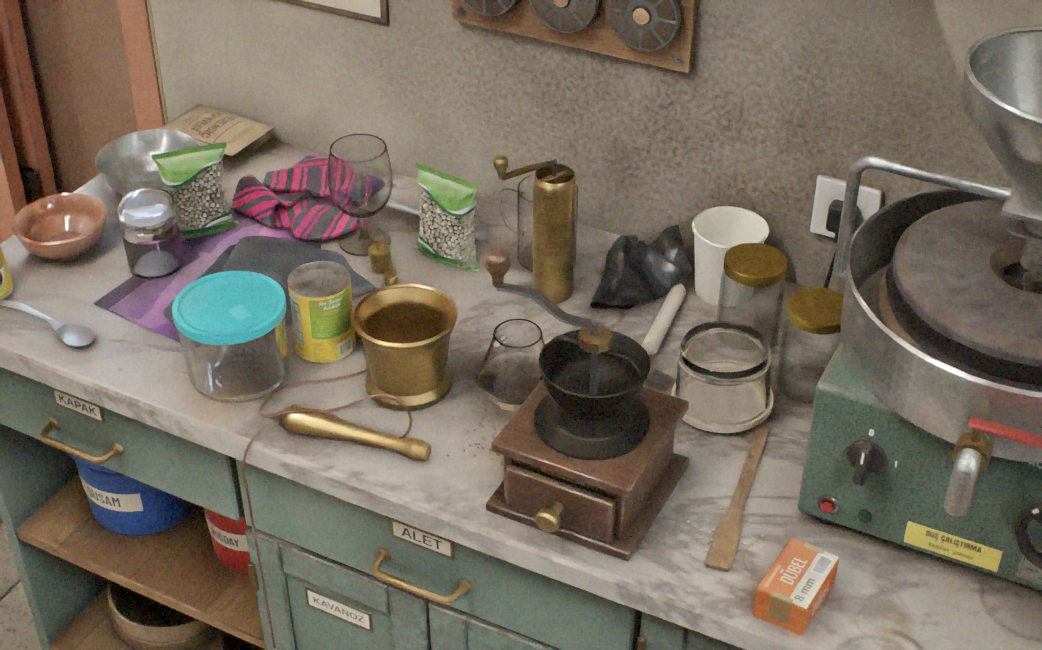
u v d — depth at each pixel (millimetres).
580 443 1516
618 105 1912
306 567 1794
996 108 1275
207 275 1914
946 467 1435
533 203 1822
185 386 1750
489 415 1712
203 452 1764
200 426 1695
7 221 3019
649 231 2001
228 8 2134
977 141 1704
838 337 1837
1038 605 1472
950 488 1345
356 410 1717
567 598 1594
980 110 1297
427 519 1589
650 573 1510
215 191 1976
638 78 1875
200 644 2299
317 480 1643
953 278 1424
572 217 1826
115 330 1839
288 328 1845
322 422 1660
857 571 1512
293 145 2225
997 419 1337
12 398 1905
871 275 1593
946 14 1637
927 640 1436
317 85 2135
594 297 1879
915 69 1691
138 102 2327
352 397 1736
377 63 2061
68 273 1941
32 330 1838
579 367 1560
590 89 1919
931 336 1394
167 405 1721
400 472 1632
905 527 1502
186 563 2100
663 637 1555
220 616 2019
